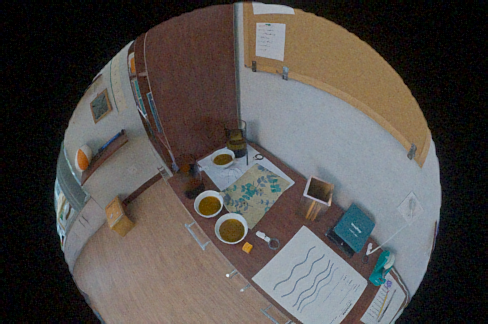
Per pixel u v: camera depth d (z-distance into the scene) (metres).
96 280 0.869
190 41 0.261
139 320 0.773
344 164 0.412
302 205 0.435
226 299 0.986
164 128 0.440
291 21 0.174
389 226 0.357
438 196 0.110
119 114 0.832
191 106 0.455
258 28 0.256
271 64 0.354
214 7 0.126
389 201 0.327
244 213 0.488
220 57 0.375
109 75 0.450
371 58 0.121
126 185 1.299
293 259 0.409
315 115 0.391
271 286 0.371
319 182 0.435
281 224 0.468
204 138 0.589
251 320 0.893
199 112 0.494
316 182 0.441
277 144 0.593
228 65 0.420
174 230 1.279
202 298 0.982
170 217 1.346
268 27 0.236
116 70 0.478
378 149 0.290
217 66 0.399
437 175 0.102
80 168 0.618
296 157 0.558
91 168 0.735
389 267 0.303
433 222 0.148
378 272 0.344
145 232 1.257
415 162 0.195
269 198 0.515
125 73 0.593
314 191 0.472
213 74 0.416
